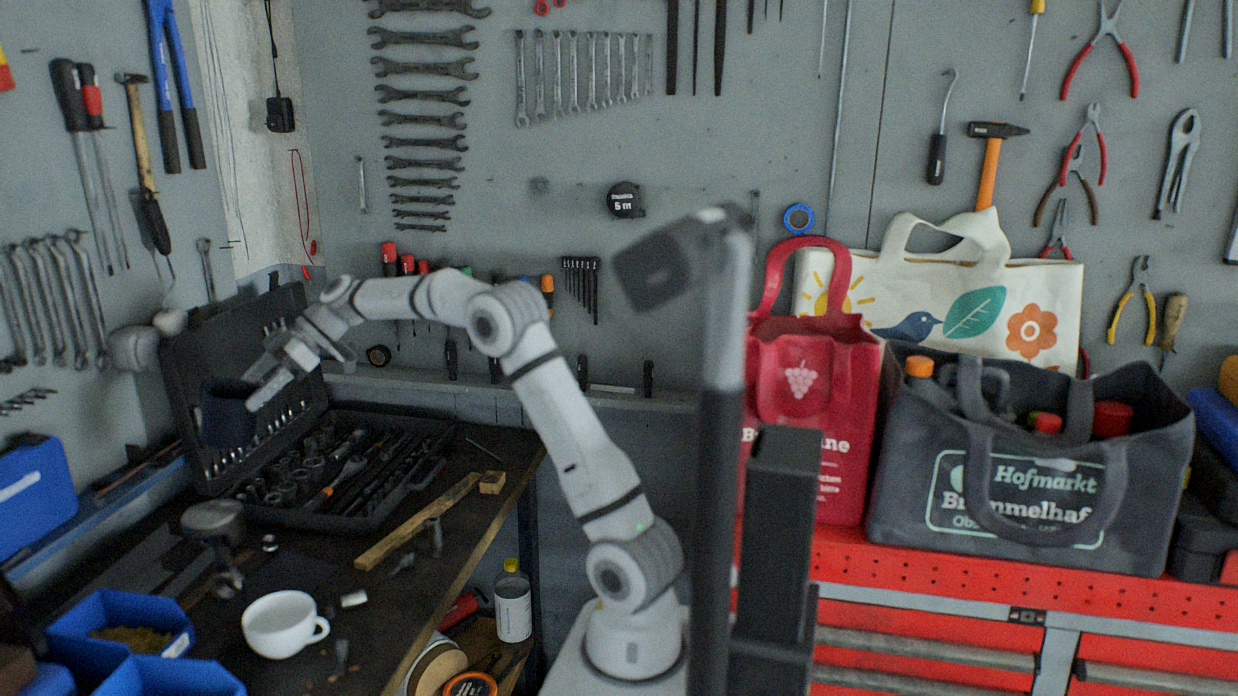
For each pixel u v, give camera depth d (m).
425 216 1.859
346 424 2.005
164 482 1.702
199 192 1.689
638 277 0.830
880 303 1.659
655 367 1.885
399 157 1.828
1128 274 1.617
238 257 1.872
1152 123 1.517
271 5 1.797
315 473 1.747
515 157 1.776
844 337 1.601
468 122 1.770
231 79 1.801
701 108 1.665
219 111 1.707
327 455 1.875
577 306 1.870
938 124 1.589
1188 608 1.388
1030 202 1.606
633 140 1.714
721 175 1.704
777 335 1.661
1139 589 1.394
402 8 1.702
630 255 0.826
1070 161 1.554
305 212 1.955
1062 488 1.400
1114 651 1.443
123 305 1.520
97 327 1.466
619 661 1.207
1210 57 1.464
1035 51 1.514
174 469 1.568
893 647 1.499
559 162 1.761
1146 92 1.502
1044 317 1.561
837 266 1.643
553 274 1.854
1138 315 1.640
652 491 2.038
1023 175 1.591
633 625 1.193
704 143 1.688
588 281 1.830
